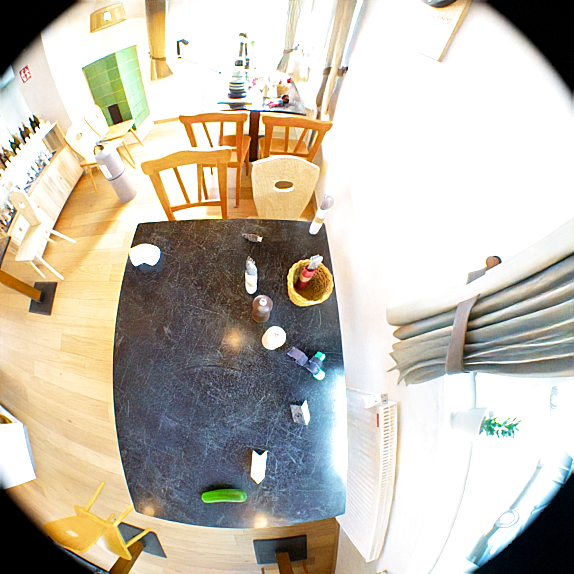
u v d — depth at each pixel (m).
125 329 0.566
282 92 1.313
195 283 0.662
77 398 0.921
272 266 0.722
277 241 0.761
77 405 0.898
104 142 0.975
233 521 0.367
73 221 1.436
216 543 0.648
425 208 0.564
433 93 0.370
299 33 1.162
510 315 0.236
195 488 0.406
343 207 1.229
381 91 0.630
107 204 1.560
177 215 1.606
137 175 1.736
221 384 0.561
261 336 0.632
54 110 0.707
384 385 0.774
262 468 0.457
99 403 0.965
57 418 0.778
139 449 0.424
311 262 0.515
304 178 0.892
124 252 1.417
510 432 0.192
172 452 0.447
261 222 0.783
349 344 1.155
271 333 0.499
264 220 0.789
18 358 0.809
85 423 0.862
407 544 0.243
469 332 0.332
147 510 0.316
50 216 1.224
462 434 0.321
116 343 0.542
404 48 0.369
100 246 1.398
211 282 0.671
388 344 0.785
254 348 0.616
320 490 0.454
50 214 1.218
